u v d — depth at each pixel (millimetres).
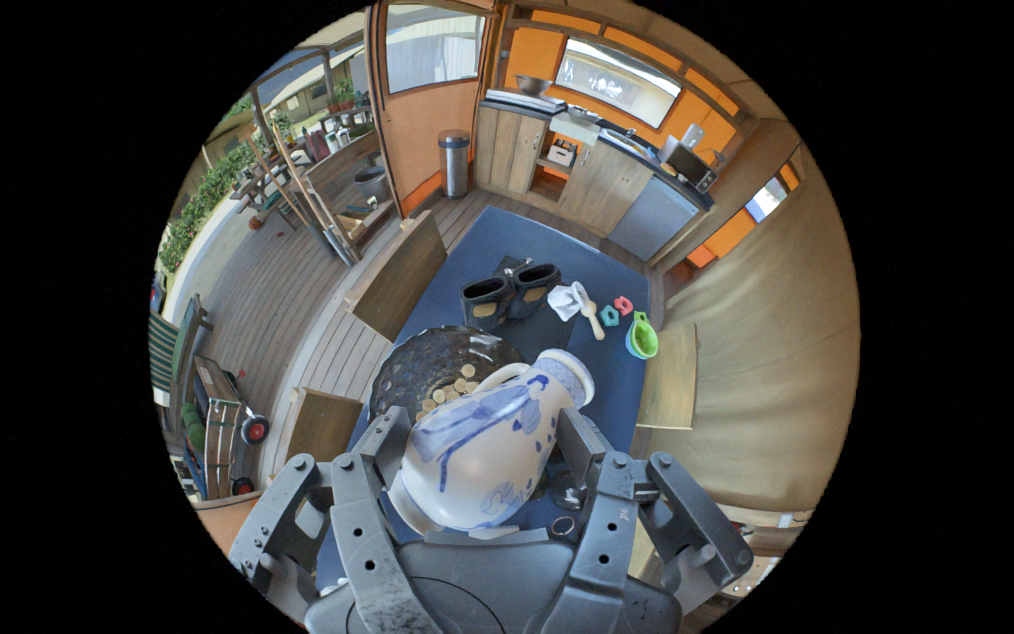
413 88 690
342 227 1055
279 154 822
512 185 1692
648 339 559
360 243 1452
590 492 63
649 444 1227
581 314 603
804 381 280
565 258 670
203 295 881
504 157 1439
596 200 1513
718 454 658
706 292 1113
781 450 293
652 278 1824
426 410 278
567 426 90
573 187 1493
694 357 513
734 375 755
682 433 987
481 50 739
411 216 1559
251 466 665
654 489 51
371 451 59
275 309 1133
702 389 973
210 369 489
